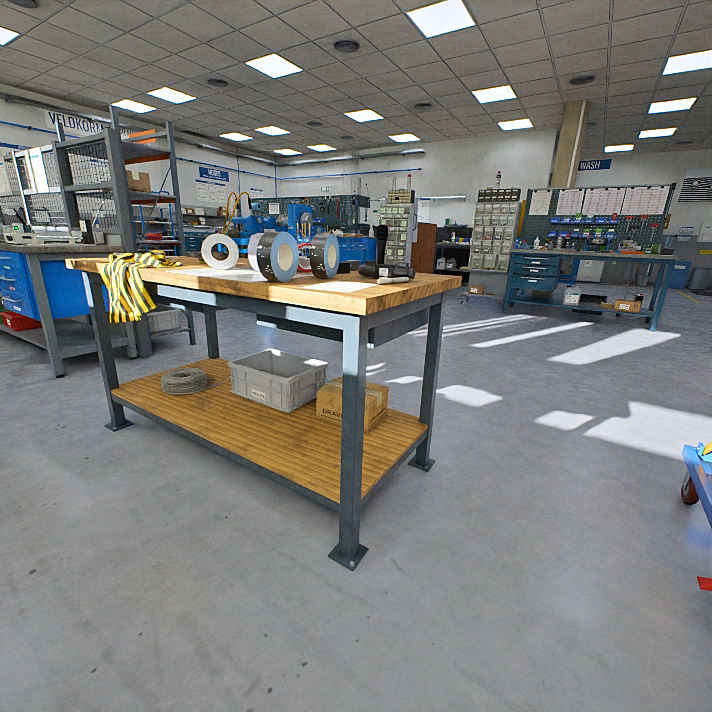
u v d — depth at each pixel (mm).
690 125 6936
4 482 1490
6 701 805
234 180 10014
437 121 7178
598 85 5320
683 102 5830
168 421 1609
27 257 2289
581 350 3597
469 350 3480
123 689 832
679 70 4778
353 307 883
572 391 2592
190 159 8871
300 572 1135
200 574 1118
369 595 1069
